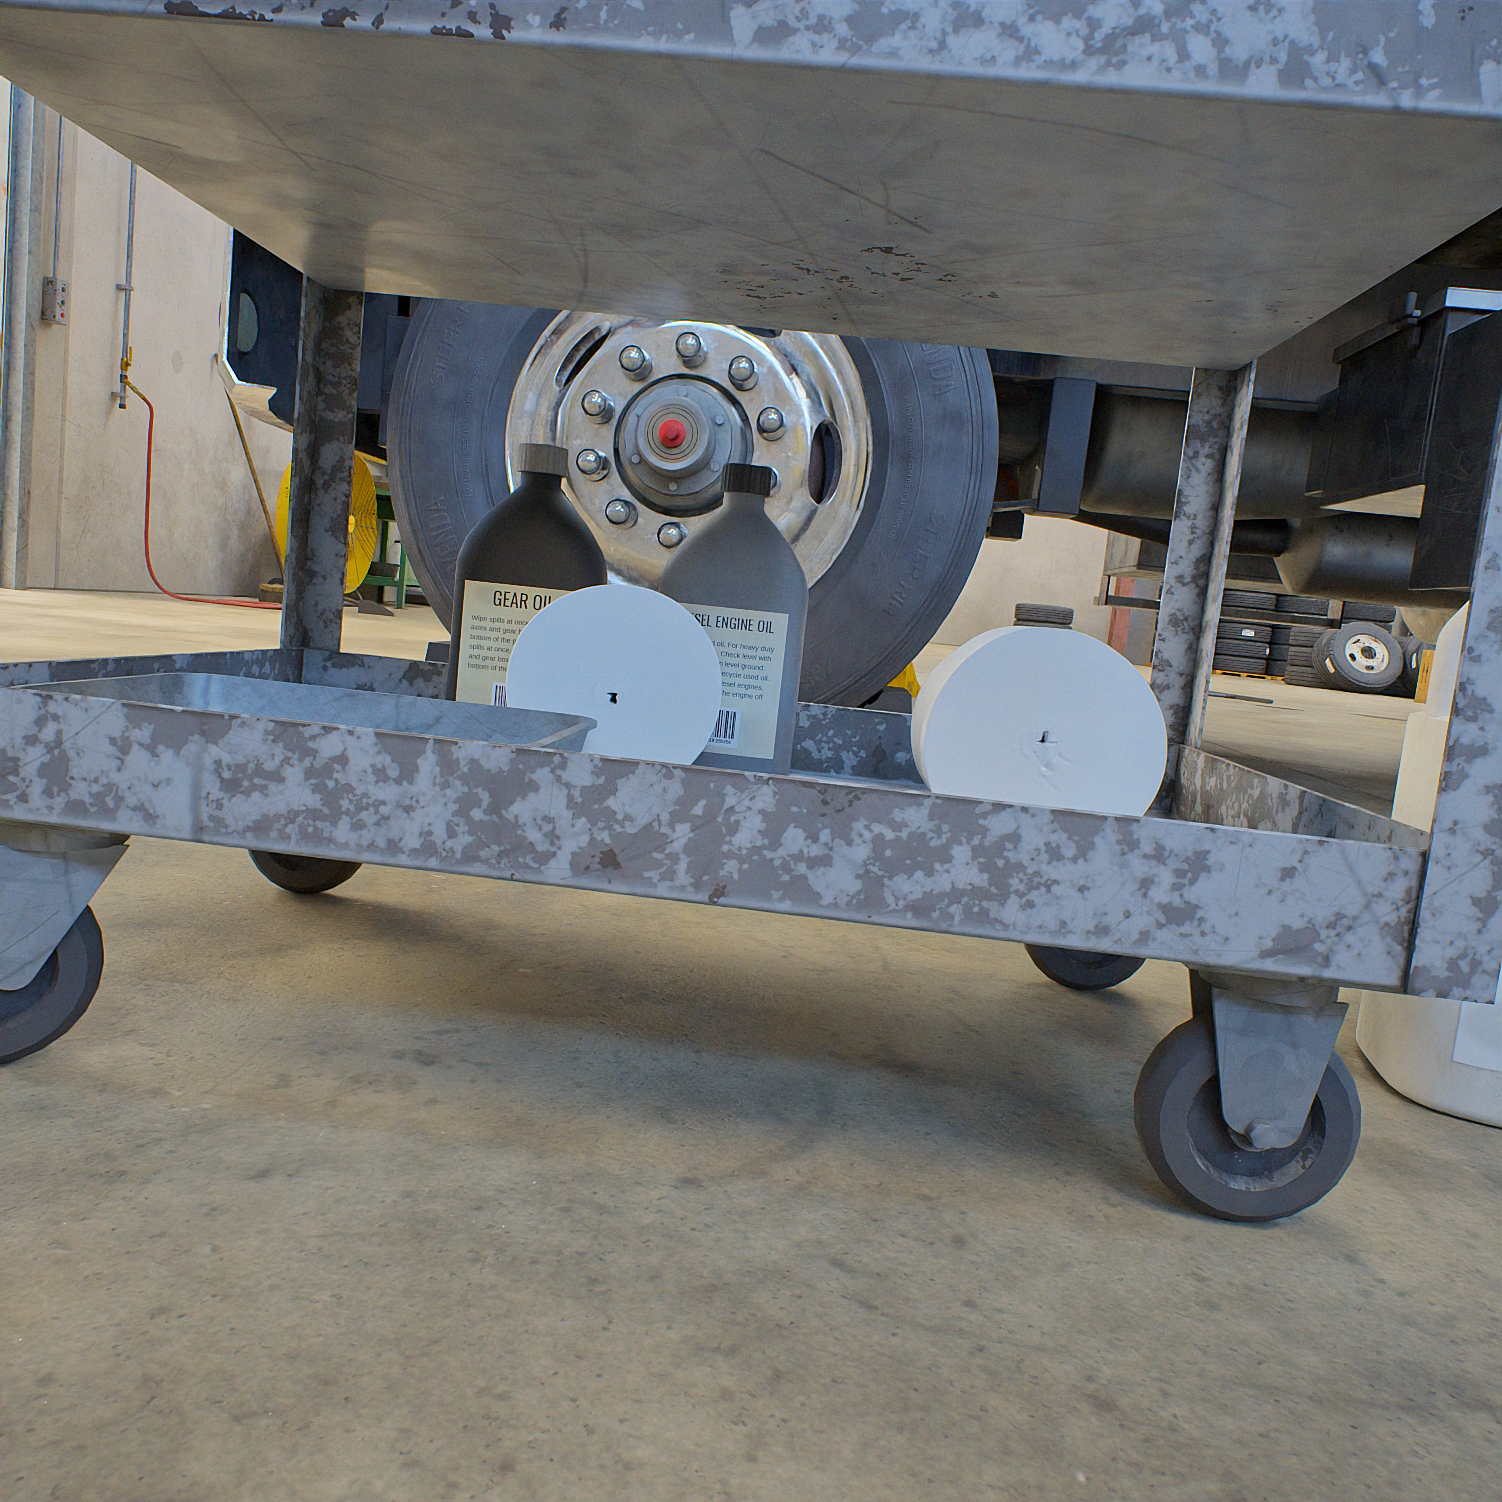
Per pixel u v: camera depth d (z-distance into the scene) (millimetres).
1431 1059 725
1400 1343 470
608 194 655
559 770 514
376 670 976
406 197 697
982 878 505
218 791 526
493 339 1907
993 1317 458
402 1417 370
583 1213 503
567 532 853
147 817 530
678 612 738
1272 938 498
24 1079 572
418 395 1924
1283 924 498
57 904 574
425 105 558
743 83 499
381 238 789
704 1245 488
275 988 729
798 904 512
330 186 692
